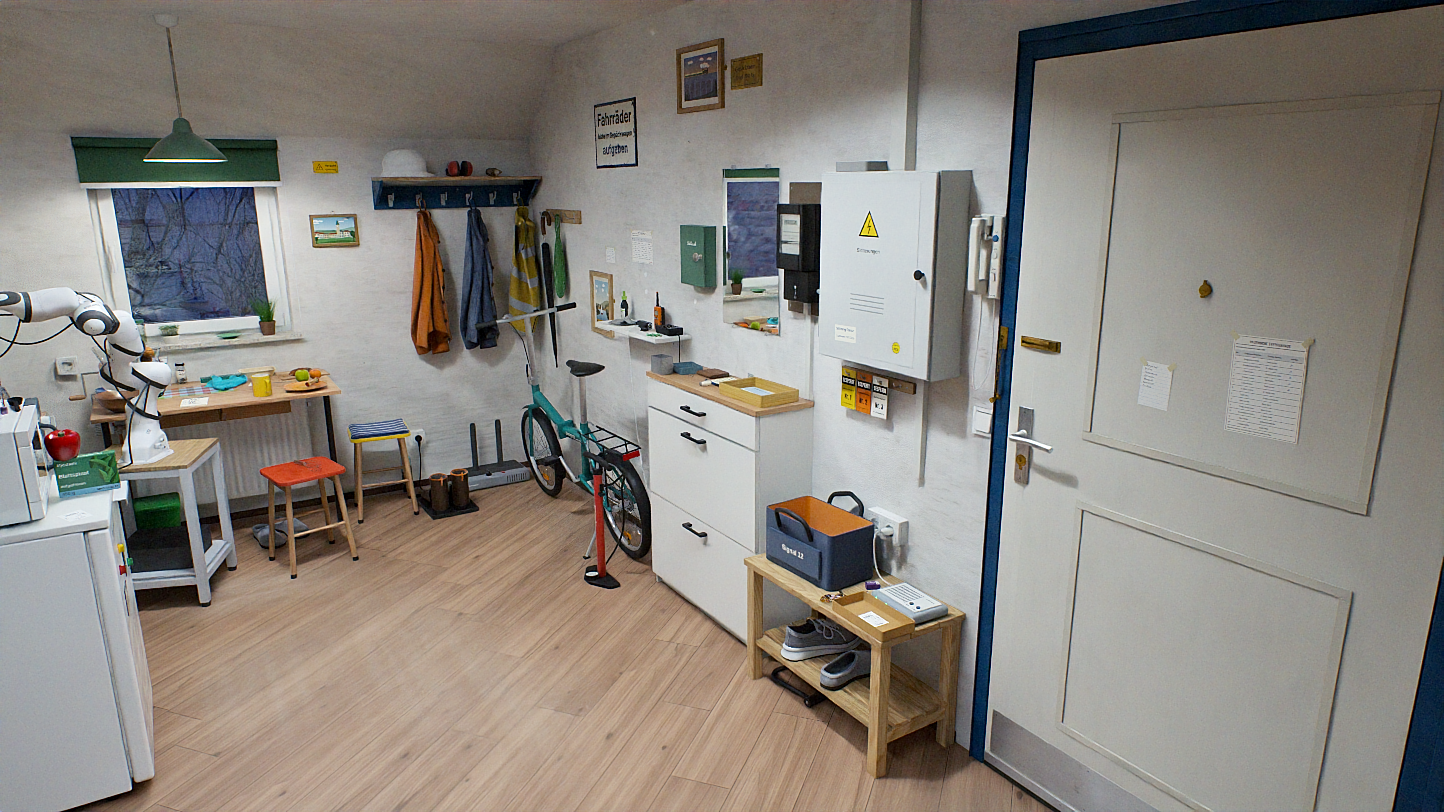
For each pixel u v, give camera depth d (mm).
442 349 5052
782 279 3275
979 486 2599
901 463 2867
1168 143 1975
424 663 3316
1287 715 1924
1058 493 2352
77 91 3921
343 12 3701
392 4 3543
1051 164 2234
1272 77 1779
